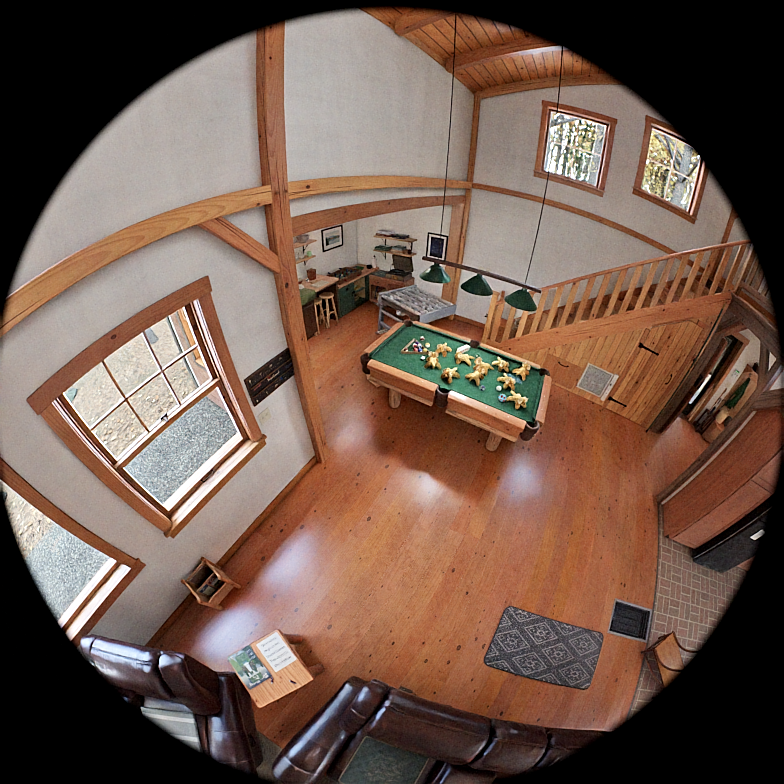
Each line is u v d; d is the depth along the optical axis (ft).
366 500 9.636
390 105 5.592
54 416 2.428
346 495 9.742
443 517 9.221
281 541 8.361
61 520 2.637
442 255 16.495
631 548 7.690
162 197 2.841
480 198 13.006
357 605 7.075
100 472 3.410
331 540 8.534
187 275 3.977
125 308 3.177
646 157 6.716
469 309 17.961
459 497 9.767
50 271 1.691
